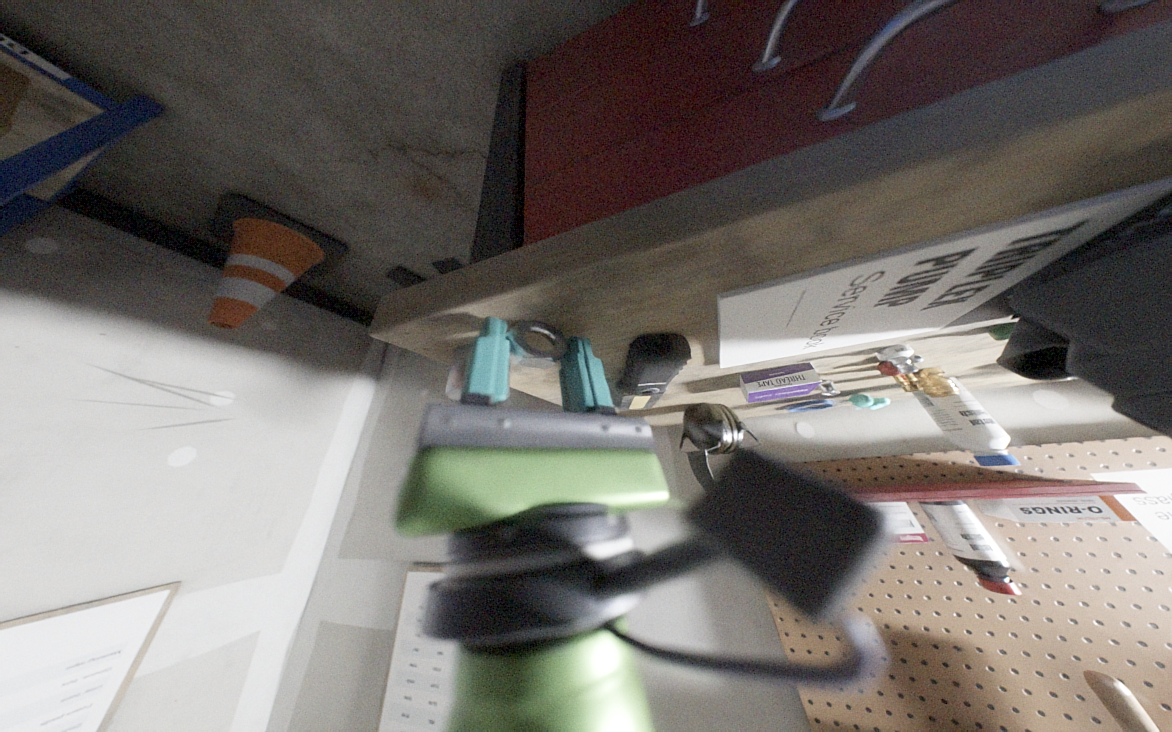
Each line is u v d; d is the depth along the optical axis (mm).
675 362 199
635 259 130
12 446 566
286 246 855
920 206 113
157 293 788
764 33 256
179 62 532
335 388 1118
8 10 463
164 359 766
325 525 968
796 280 148
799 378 295
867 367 336
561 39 542
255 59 536
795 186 112
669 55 305
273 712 751
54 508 585
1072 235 130
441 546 804
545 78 421
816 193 107
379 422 1144
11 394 580
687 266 137
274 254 828
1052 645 395
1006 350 183
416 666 671
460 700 65
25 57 461
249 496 831
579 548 78
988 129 95
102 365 681
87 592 590
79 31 489
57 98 499
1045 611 410
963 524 422
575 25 526
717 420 426
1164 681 358
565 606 65
